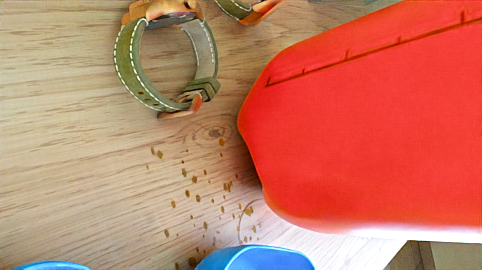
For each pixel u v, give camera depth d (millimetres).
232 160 277
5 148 173
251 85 306
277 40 341
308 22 384
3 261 166
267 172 233
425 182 168
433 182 165
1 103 175
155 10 203
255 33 320
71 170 194
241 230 273
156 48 244
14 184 174
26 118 182
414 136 164
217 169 265
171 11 207
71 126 197
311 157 206
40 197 181
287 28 356
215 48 251
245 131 247
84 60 208
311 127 203
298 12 374
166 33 252
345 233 239
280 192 233
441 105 155
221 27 291
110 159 210
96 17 217
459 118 150
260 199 292
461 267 2182
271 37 335
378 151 178
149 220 221
